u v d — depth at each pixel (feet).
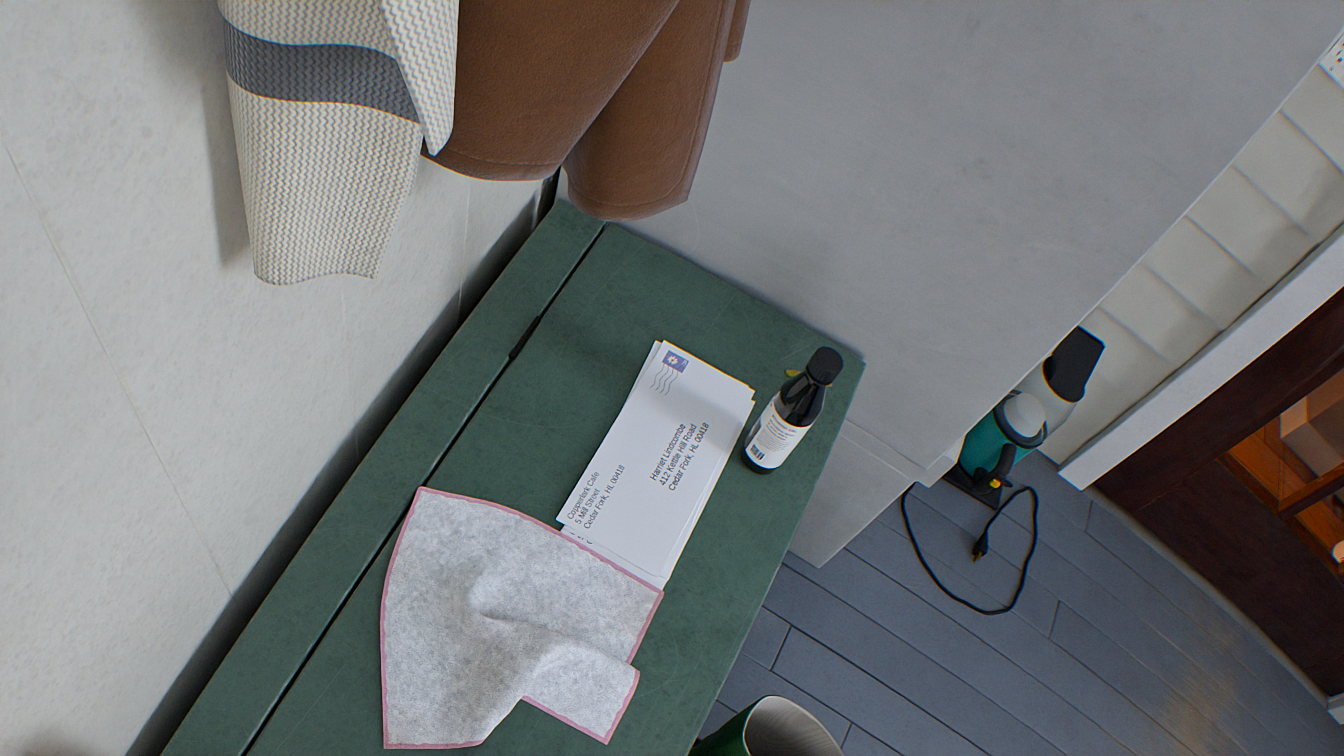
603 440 2.637
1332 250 2.084
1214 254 2.642
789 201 2.432
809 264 2.609
